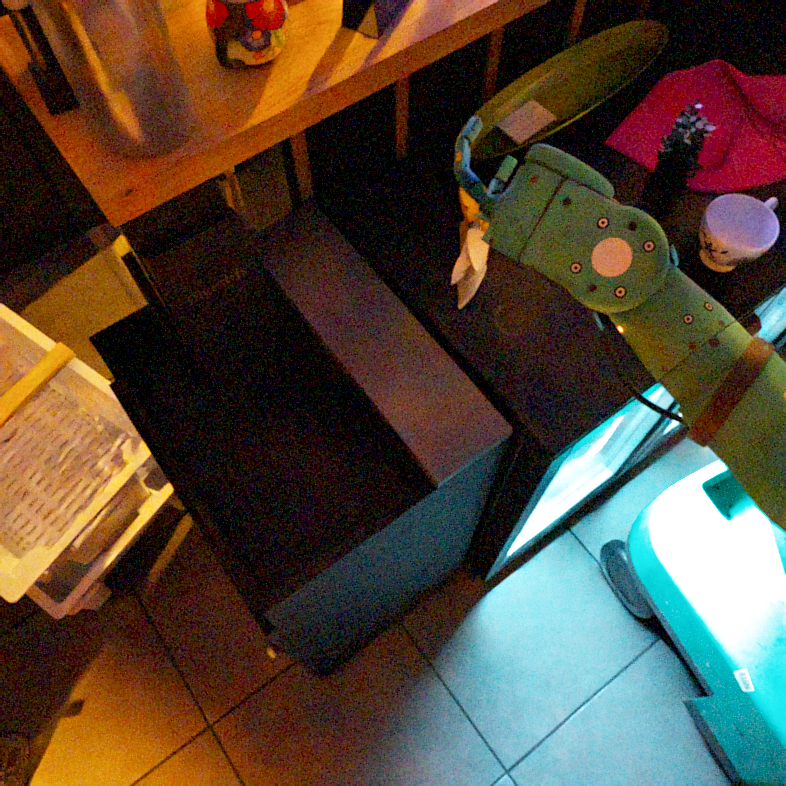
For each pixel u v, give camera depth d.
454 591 1.713
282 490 1.017
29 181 1.944
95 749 1.565
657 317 0.559
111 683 1.624
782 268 1.033
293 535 0.988
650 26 1.220
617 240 0.552
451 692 1.615
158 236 0.868
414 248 1.050
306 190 1.079
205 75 0.819
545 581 1.723
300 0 0.877
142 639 1.666
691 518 1.403
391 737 1.574
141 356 1.091
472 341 0.980
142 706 1.602
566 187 0.568
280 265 1.037
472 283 0.973
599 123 1.160
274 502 1.009
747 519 1.566
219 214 0.890
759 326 1.033
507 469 1.067
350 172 1.127
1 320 1.604
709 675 1.385
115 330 1.015
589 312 0.601
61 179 2.001
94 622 1.683
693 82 1.158
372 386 0.950
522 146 1.090
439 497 0.954
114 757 1.558
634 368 0.961
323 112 0.834
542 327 0.990
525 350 0.974
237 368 1.026
